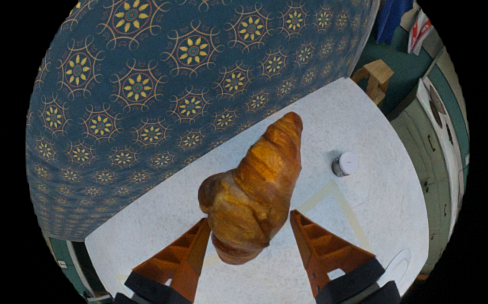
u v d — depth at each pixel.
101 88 0.095
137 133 0.194
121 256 0.276
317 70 0.335
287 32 0.185
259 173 0.085
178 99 0.199
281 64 0.253
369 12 0.153
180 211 0.342
